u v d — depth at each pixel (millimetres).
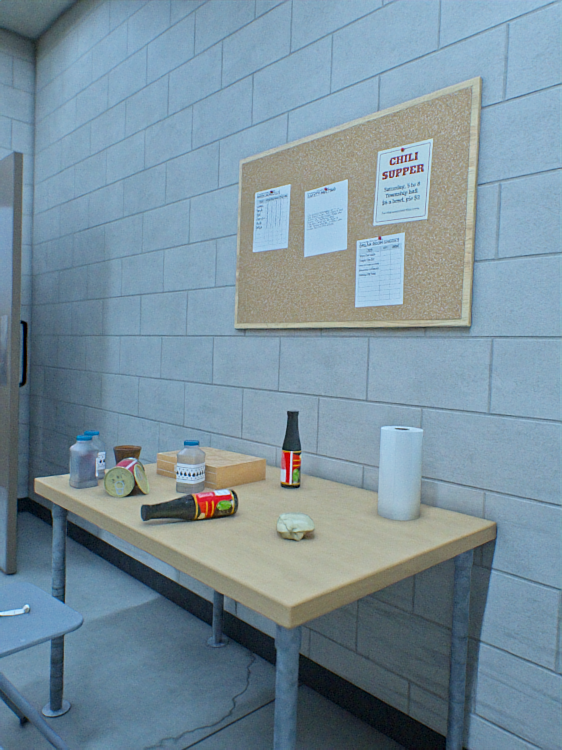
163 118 2635
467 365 1528
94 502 1513
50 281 3606
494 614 1474
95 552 3137
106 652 2133
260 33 2140
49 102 3617
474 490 1514
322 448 1911
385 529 1366
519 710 1426
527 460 1411
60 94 3491
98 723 1729
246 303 2167
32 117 3793
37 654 2102
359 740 1694
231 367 2268
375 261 1723
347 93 1832
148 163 2733
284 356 2046
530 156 1406
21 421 3844
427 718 1618
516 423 1431
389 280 1686
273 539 1264
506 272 1450
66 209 3427
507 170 1448
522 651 1421
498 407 1466
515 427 1433
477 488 1508
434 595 1602
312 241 1914
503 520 1456
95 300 3145
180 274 2533
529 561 1408
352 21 1817
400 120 1658
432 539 1303
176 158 2556
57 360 3526
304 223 1942
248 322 2158
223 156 2305
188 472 1632
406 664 1669
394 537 1308
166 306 2617
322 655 1912
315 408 1935
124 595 2628
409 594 1662
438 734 1588
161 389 2648
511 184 1440
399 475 1441
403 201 1650
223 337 2306
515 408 1433
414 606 1649
